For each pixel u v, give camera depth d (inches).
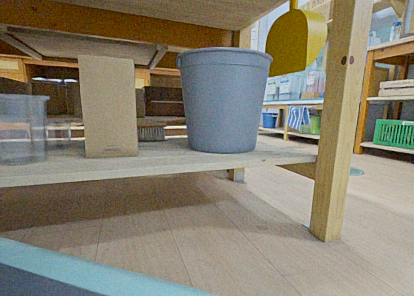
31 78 93.93
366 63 71.68
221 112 23.49
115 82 20.43
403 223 28.81
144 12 32.90
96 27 35.93
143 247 22.64
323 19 27.90
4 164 18.25
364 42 21.04
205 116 24.05
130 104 21.19
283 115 138.77
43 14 33.27
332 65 22.24
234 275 19.09
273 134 133.42
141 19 38.03
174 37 40.44
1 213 29.03
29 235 24.27
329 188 23.27
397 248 23.44
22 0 32.15
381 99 68.18
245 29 39.35
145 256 21.27
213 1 29.07
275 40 32.58
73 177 16.52
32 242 23.04
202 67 22.72
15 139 91.42
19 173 15.95
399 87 68.30
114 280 4.56
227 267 20.04
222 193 37.70
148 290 4.33
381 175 50.80
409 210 32.73
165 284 4.66
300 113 93.09
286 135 105.39
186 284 17.99
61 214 29.13
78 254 21.34
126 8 31.70
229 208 32.03
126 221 27.72
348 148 22.83
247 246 23.20
